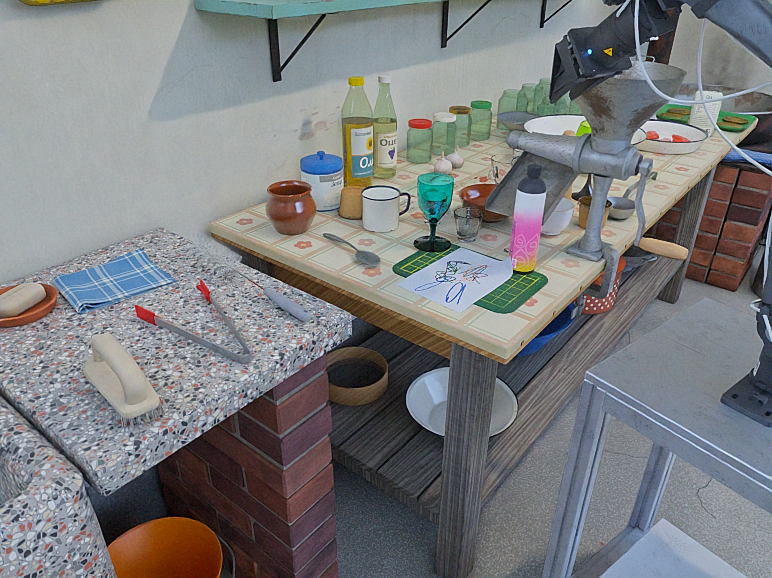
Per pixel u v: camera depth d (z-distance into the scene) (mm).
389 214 1326
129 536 1298
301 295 1066
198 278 1115
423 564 1506
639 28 830
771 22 733
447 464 1290
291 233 1321
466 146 1916
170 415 795
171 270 1141
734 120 2191
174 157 1293
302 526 1186
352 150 1500
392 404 1704
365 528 1596
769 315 863
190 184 1346
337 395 1690
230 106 1363
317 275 1204
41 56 1031
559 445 1866
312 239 1311
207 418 828
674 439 868
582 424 1000
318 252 1257
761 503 791
